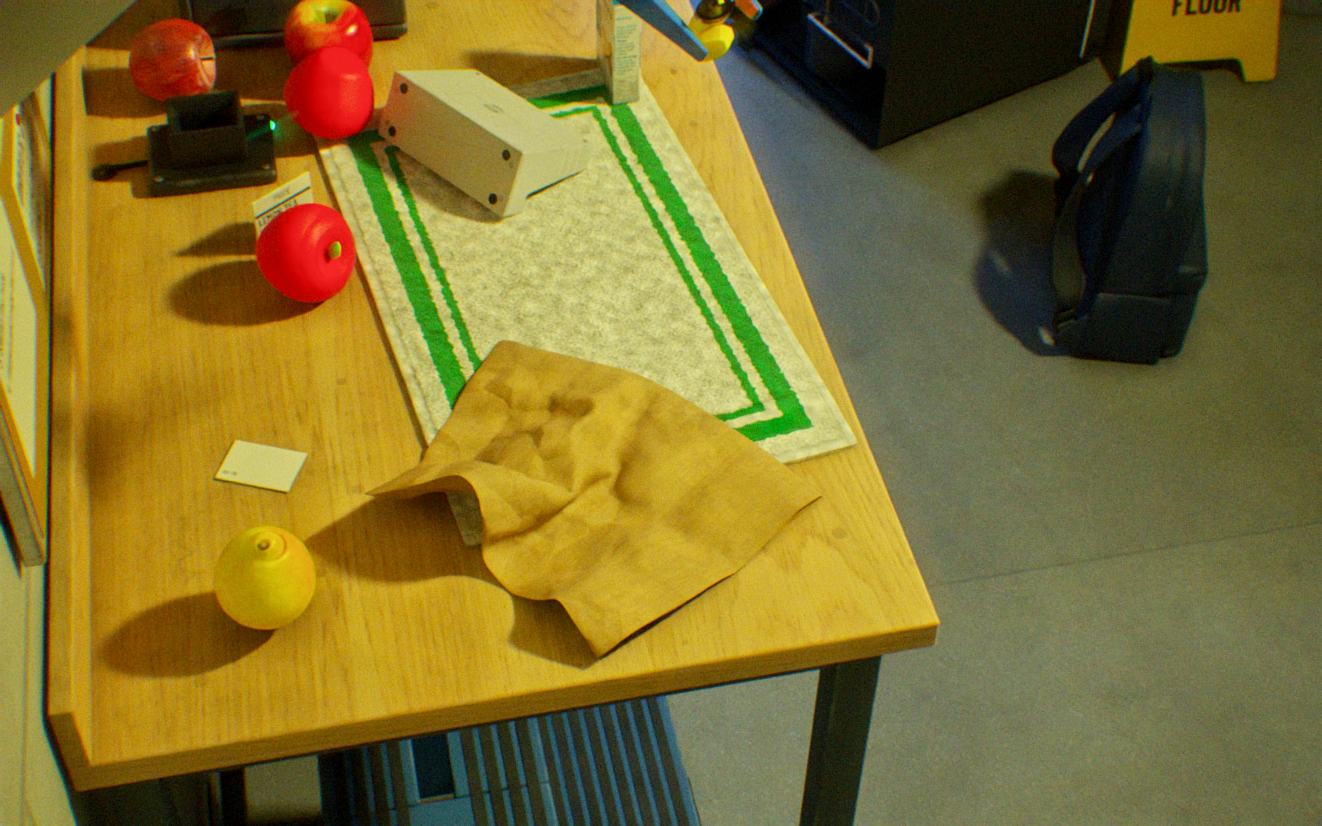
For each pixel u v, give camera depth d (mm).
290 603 1256
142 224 1597
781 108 3230
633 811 1982
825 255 2962
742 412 1448
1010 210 3049
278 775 2269
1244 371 2795
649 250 1579
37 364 1233
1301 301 2907
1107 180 2756
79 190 1570
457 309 1523
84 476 1366
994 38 3119
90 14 1058
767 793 2265
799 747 2312
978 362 2798
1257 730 2343
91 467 1400
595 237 1590
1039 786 2279
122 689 1260
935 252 2972
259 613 1251
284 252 1477
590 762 2025
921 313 2871
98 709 1248
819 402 1457
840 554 1355
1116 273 2682
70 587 1244
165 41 1662
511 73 1760
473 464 1323
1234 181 3113
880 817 2244
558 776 2012
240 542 1254
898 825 2237
